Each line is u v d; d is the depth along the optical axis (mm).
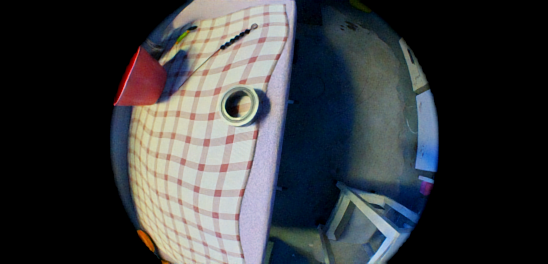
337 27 1004
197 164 177
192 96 183
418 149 808
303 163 1017
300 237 992
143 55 114
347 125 979
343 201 756
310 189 1002
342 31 997
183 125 183
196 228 176
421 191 769
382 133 930
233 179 168
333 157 987
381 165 922
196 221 176
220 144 171
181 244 181
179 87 183
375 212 378
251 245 163
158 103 196
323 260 946
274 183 168
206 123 177
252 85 169
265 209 163
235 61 174
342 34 997
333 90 1002
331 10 1015
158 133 192
